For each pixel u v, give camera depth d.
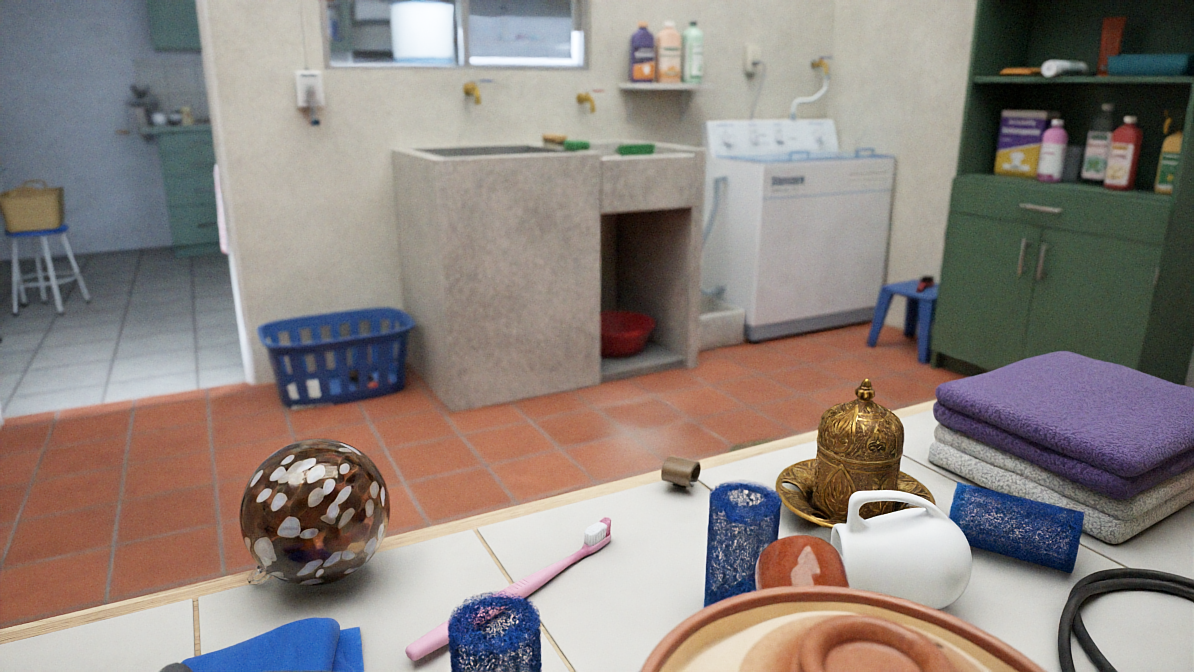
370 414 2.742
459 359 2.711
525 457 2.419
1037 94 2.937
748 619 0.315
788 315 3.523
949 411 0.683
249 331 2.955
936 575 0.475
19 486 2.222
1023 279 2.747
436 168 2.501
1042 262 2.637
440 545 0.584
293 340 2.981
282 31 2.734
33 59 5.123
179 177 5.218
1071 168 2.861
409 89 2.988
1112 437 0.576
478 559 0.566
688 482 0.649
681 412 2.756
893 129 3.589
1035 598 0.517
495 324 2.738
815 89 3.878
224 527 2.022
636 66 3.281
